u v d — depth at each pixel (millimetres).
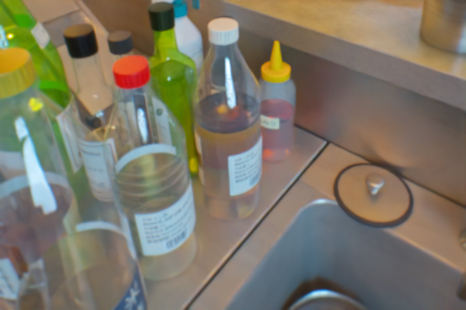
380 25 575
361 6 631
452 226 524
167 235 430
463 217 535
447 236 512
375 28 568
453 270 477
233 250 501
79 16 786
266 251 497
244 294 466
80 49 413
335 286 630
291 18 598
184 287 461
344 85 596
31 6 754
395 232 518
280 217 538
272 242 508
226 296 452
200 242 509
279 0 654
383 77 526
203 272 476
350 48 540
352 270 590
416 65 490
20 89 261
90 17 784
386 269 545
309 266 619
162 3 492
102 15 965
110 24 959
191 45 653
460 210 545
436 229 521
